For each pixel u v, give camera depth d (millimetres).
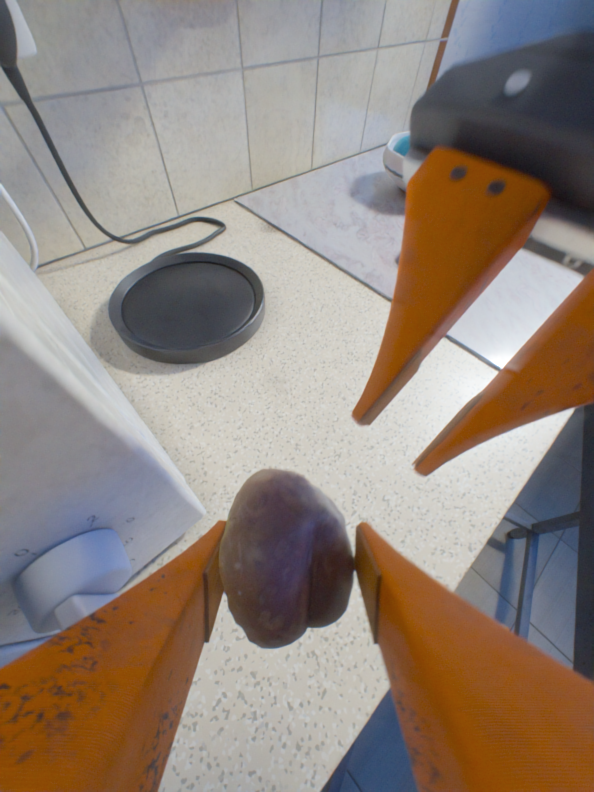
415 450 281
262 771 170
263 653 197
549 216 91
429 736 51
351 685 191
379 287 405
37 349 72
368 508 251
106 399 122
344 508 250
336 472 266
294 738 177
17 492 94
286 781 168
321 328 364
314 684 190
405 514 249
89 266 412
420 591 72
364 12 484
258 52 422
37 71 305
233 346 332
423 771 53
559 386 77
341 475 265
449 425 88
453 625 62
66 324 215
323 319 373
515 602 983
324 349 346
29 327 73
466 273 88
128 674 51
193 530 236
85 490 116
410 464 273
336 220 498
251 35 404
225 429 285
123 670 51
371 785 758
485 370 338
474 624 62
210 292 368
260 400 304
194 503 198
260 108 470
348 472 267
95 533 135
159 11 335
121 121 371
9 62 255
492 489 263
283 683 190
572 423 1368
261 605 80
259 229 481
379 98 610
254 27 401
